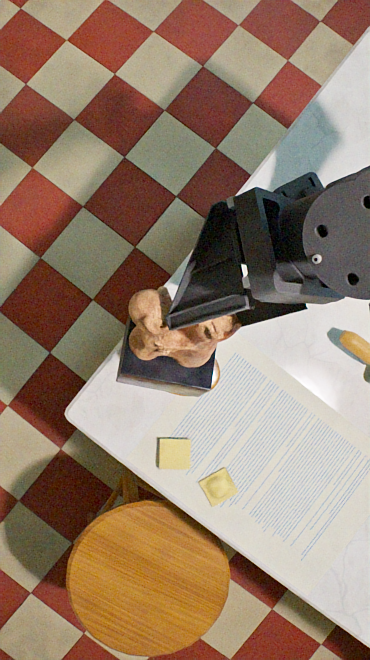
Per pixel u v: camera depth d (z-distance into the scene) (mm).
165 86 1662
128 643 974
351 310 773
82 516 1527
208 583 988
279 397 758
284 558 735
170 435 751
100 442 749
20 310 1585
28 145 1636
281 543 737
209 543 996
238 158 1641
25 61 1665
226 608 1504
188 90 1661
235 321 423
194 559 992
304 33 1689
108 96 1656
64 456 1544
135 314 426
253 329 768
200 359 492
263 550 736
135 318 428
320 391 760
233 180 1633
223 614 1502
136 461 746
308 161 794
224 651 1490
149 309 419
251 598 1508
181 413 754
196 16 1689
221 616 1502
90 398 755
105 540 994
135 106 1653
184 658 1487
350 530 740
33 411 1556
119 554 992
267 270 336
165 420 753
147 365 516
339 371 764
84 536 996
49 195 1621
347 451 751
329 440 753
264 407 756
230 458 748
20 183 1624
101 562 989
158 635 976
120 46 1674
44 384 1564
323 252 266
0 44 1670
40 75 1660
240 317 448
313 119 802
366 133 801
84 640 1489
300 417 755
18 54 1667
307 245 271
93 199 1622
